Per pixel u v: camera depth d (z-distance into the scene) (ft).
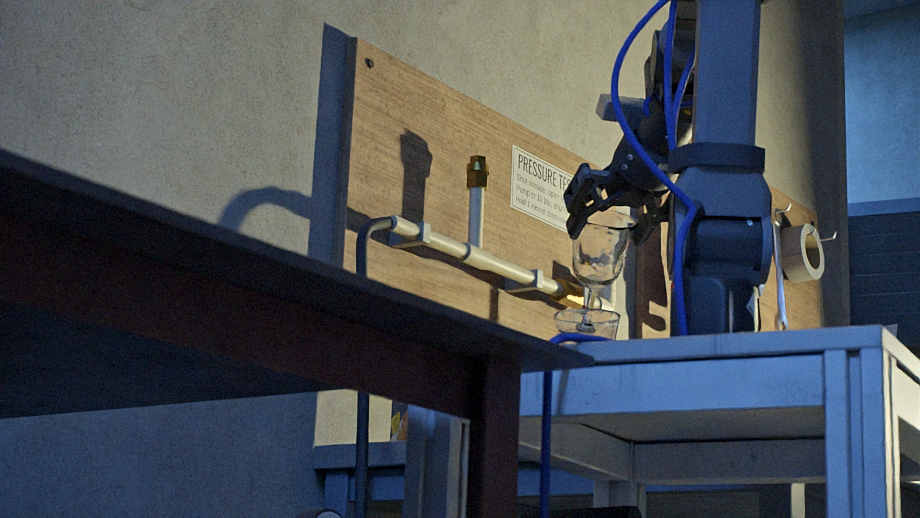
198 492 5.862
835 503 3.313
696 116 4.267
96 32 5.712
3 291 2.414
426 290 7.064
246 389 3.967
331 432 6.525
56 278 2.502
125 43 5.823
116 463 5.552
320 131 6.694
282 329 2.927
